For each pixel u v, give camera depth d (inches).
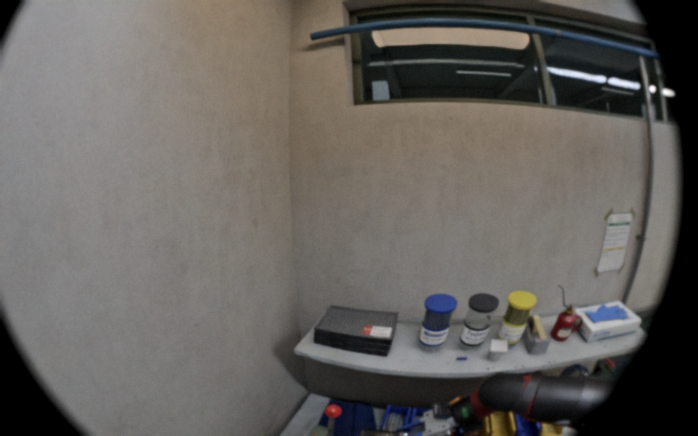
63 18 5.32
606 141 14.77
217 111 19.78
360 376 30.37
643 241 11.08
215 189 19.99
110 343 8.34
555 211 19.02
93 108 8.97
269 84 26.86
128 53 10.54
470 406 12.03
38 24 4.06
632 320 8.24
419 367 18.15
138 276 12.01
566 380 6.12
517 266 21.30
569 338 13.18
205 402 14.13
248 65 23.06
